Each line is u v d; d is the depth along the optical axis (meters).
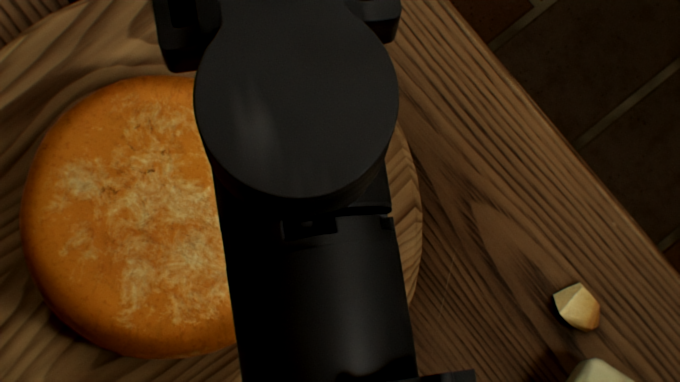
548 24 1.861
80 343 0.917
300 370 0.515
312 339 0.515
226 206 0.535
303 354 0.515
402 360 0.526
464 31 0.973
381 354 0.520
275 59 0.462
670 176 1.840
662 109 1.850
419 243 0.933
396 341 0.526
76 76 0.938
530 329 0.950
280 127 0.459
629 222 0.960
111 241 0.858
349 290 0.519
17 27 0.966
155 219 0.860
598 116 1.847
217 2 0.509
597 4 1.865
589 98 1.850
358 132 0.459
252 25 0.463
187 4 0.541
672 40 1.862
